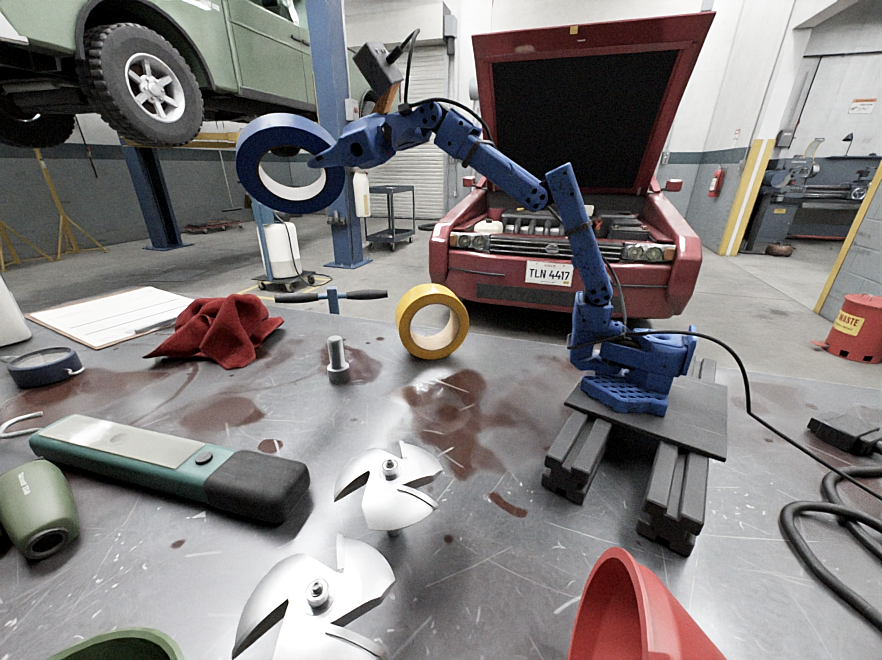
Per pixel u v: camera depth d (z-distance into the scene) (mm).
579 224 358
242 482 317
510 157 3329
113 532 310
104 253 5210
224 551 295
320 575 213
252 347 586
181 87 3066
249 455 346
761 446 410
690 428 365
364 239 6319
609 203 3479
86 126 5280
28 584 271
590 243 356
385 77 377
